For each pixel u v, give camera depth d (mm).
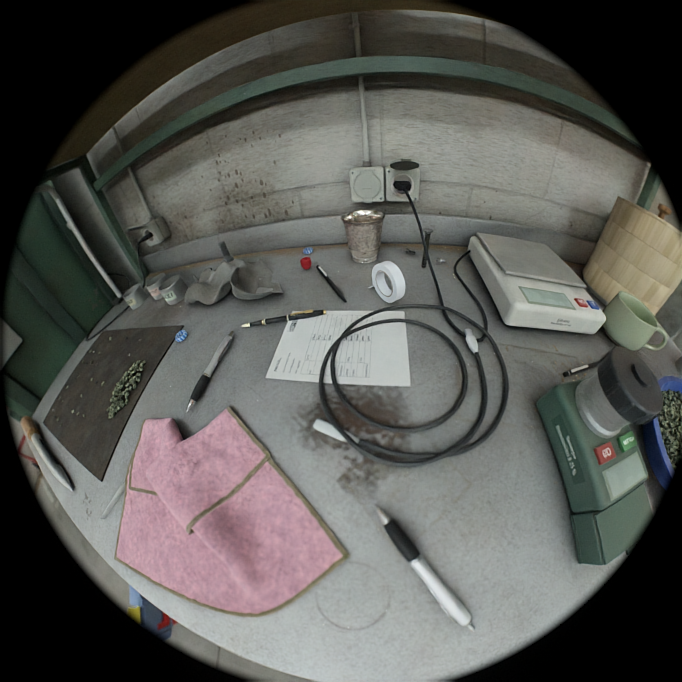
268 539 137
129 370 267
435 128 294
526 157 285
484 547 116
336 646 75
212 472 174
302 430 208
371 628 85
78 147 185
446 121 279
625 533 59
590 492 96
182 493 147
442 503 149
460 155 324
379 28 158
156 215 458
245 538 132
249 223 492
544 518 117
